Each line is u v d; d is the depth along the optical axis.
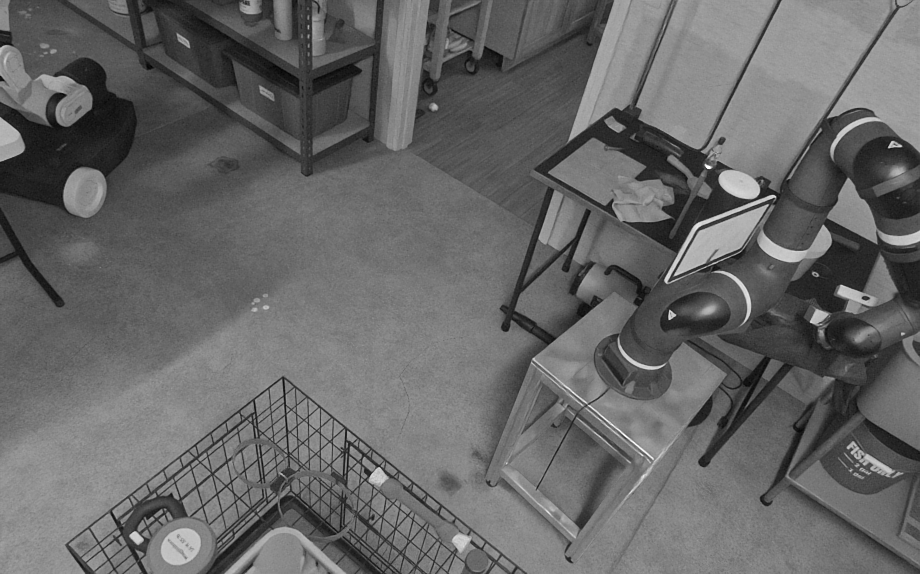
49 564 1.785
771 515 2.264
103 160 2.724
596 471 2.265
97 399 2.132
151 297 2.443
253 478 2.043
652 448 1.553
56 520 1.863
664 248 1.911
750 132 2.197
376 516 2.028
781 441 2.488
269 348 2.380
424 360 2.461
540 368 1.671
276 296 2.547
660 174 2.158
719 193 1.273
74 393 2.132
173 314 2.408
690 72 2.212
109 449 2.027
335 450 2.154
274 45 2.779
